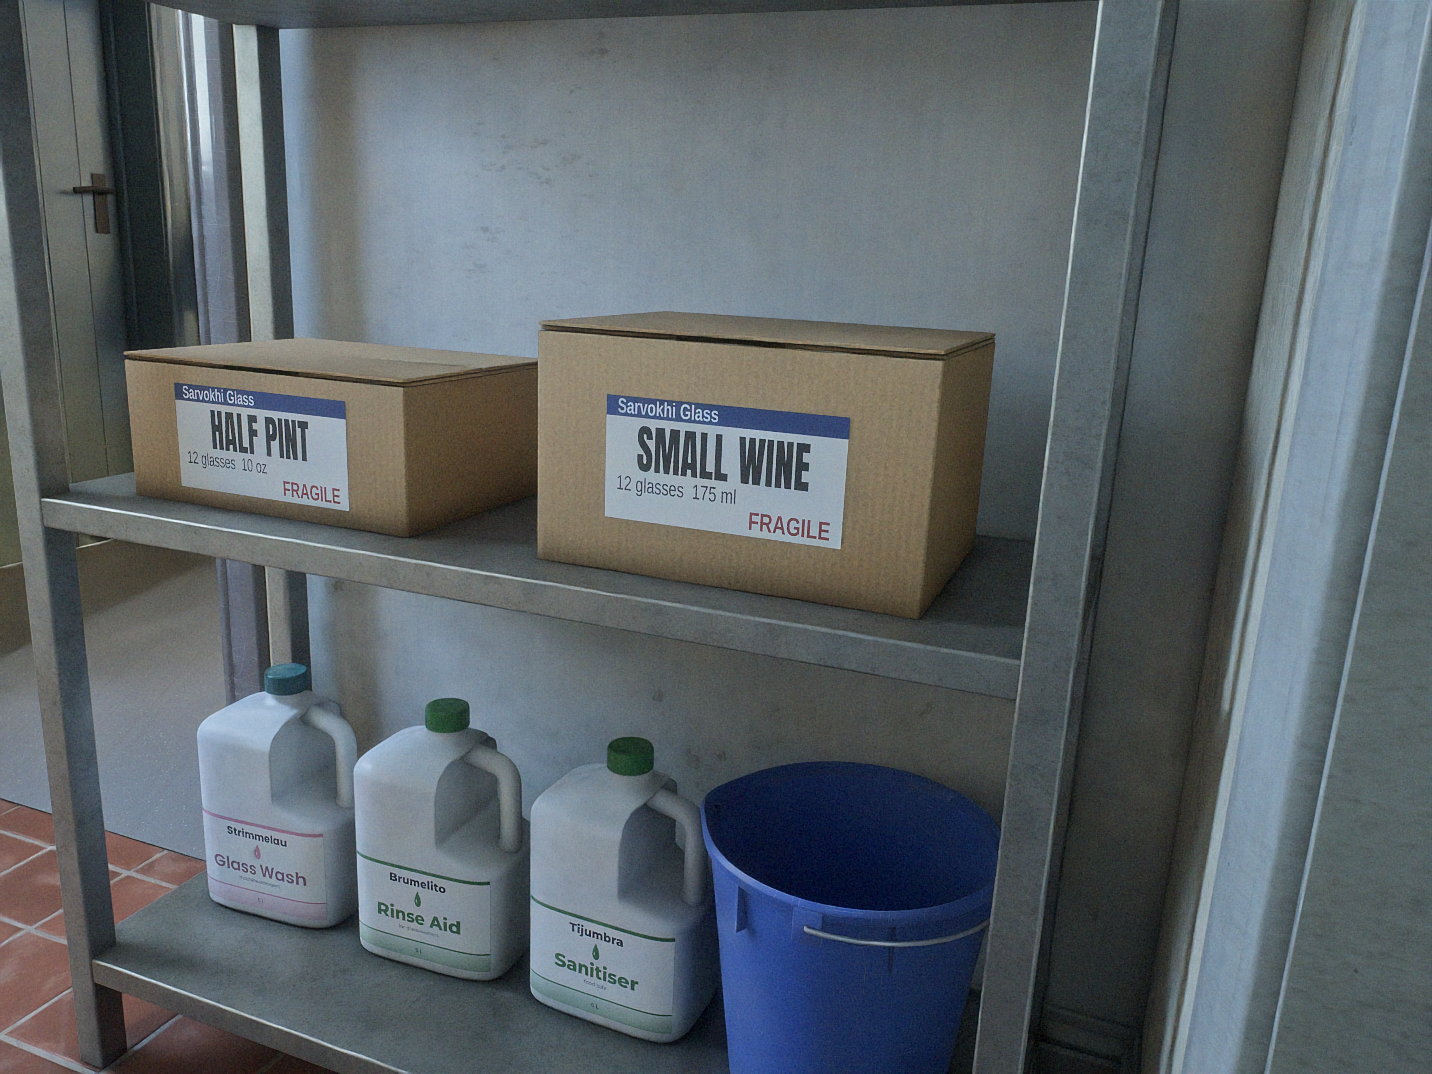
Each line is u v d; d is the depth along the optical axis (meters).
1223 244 0.989
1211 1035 0.461
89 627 2.604
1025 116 1.027
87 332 3.146
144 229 3.174
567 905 1.123
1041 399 1.076
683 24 1.127
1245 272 0.988
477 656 1.396
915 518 0.818
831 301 1.131
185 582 2.965
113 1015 1.250
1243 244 0.983
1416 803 0.381
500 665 1.386
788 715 1.251
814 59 1.086
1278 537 0.436
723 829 1.085
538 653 1.360
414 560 0.932
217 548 1.011
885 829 1.158
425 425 0.998
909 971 0.930
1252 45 0.949
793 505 0.851
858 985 0.929
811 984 0.939
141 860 1.660
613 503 0.909
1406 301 0.355
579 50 1.174
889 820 1.155
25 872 1.619
